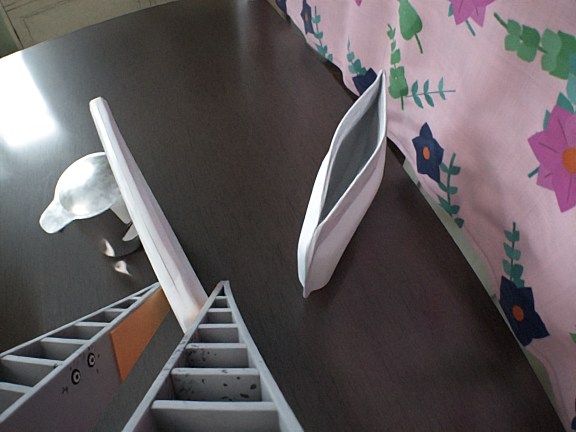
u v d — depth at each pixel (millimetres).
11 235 375
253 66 534
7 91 530
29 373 91
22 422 67
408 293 342
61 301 334
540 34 208
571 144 219
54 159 438
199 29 600
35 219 387
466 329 321
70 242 371
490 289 712
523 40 221
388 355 311
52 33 1254
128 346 129
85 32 620
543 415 271
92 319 131
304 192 406
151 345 315
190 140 450
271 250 368
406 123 410
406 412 283
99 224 307
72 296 338
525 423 269
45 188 412
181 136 454
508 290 317
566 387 264
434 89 340
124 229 335
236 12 633
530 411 274
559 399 271
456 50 289
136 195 175
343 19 465
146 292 166
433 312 331
